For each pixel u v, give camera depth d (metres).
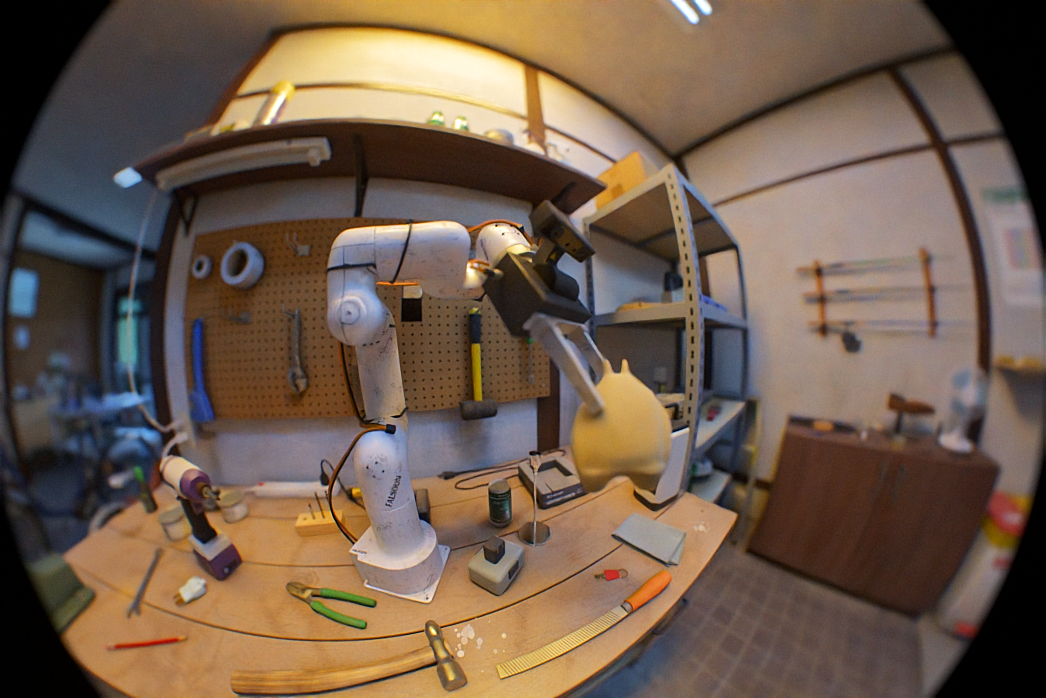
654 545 0.309
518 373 0.723
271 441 0.415
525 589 0.265
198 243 0.251
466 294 0.353
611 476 0.190
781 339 0.877
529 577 0.290
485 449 0.705
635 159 0.576
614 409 0.205
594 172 0.897
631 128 1.083
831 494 0.365
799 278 0.729
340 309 0.222
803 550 0.393
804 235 0.642
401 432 0.320
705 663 0.260
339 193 0.472
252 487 0.359
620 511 0.440
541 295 0.221
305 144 0.284
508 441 0.740
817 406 0.656
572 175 0.582
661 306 0.580
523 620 0.209
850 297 0.457
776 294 0.880
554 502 0.485
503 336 0.697
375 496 0.241
